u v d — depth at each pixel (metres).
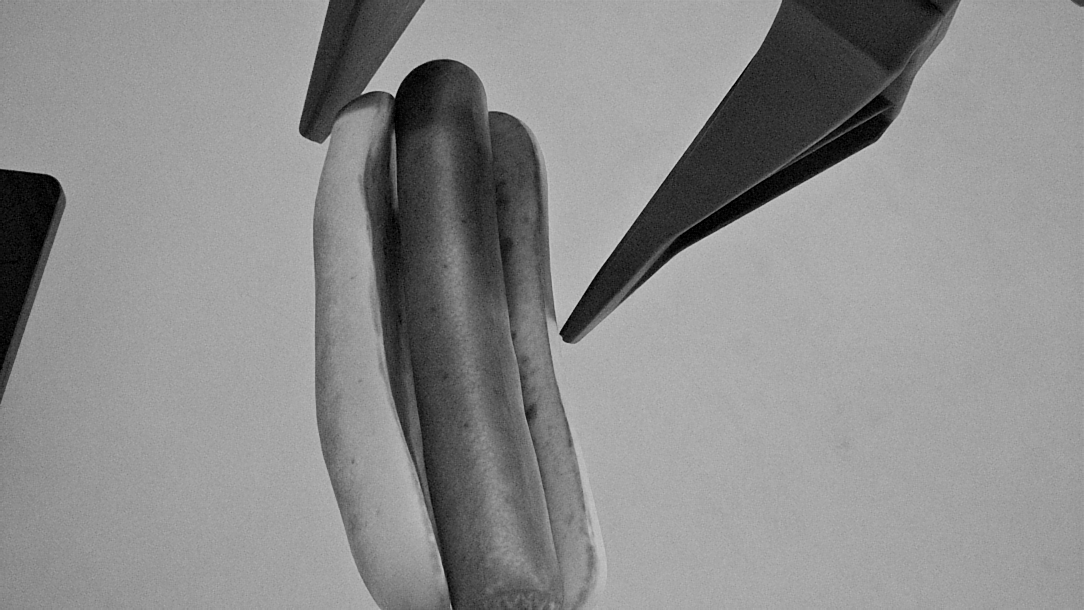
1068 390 0.710
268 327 0.737
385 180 0.386
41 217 0.756
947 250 0.741
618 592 0.678
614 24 0.801
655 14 0.802
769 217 0.752
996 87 0.777
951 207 0.750
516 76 0.790
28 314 0.741
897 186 0.756
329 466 0.349
